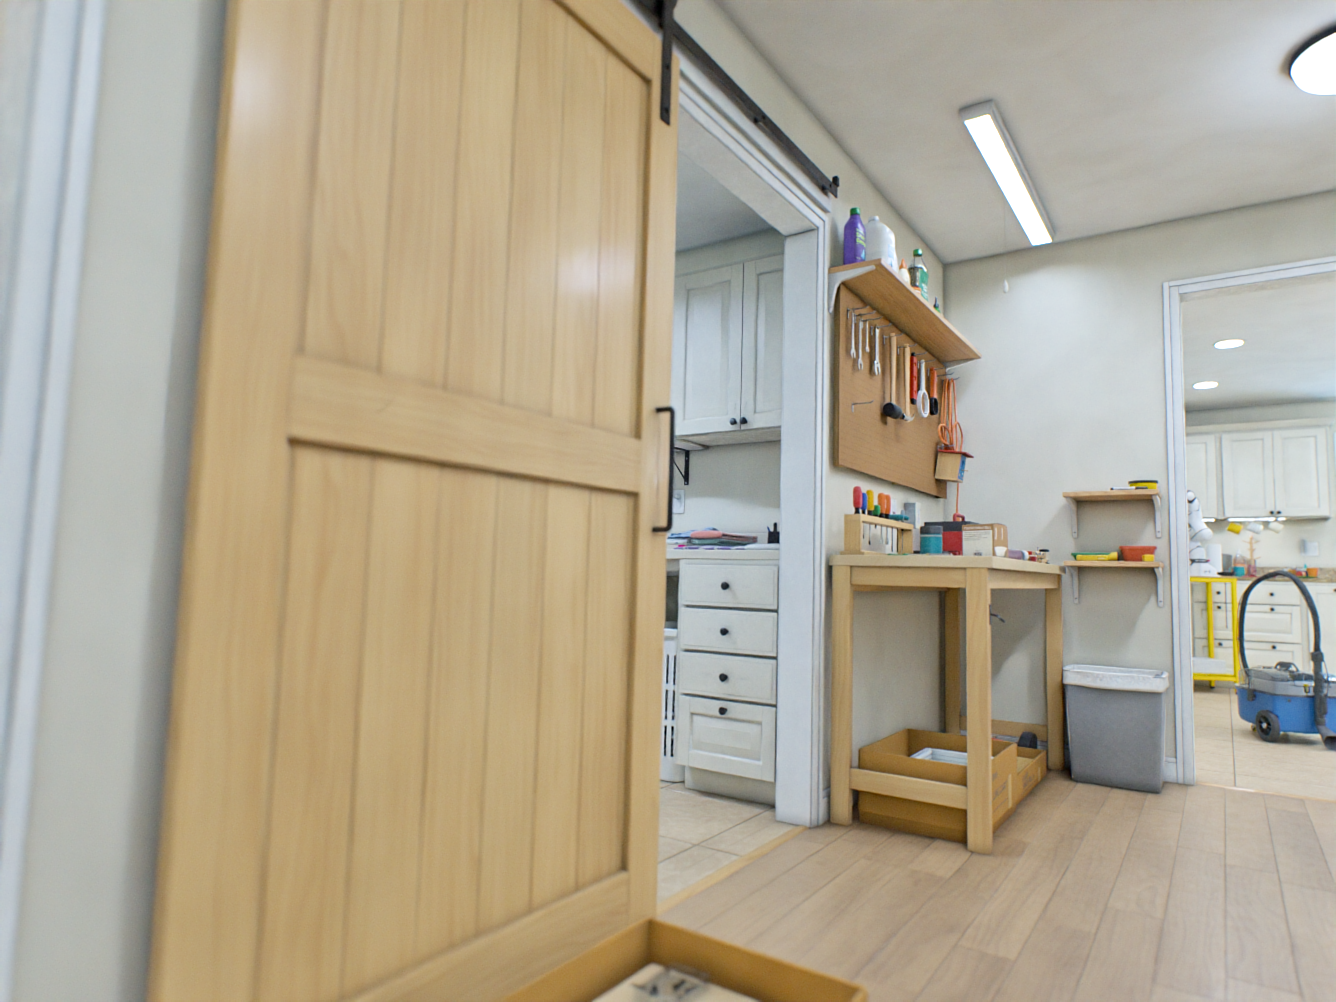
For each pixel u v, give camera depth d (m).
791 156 2.620
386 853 1.262
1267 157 3.016
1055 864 2.349
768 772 2.795
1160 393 3.531
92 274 0.991
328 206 1.212
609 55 1.794
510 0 1.543
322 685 1.181
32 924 0.923
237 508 1.070
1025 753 3.464
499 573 1.477
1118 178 3.202
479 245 1.459
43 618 0.927
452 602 1.385
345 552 1.219
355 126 1.254
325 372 1.181
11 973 0.906
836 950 1.771
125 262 1.022
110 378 1.004
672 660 3.183
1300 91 2.611
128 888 1.004
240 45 1.091
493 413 1.453
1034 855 2.423
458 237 1.419
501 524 1.484
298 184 1.155
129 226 1.027
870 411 3.100
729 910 1.968
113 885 0.991
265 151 1.116
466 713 1.403
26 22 0.970
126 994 0.999
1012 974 1.683
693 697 2.998
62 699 0.953
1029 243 3.839
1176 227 3.553
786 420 2.814
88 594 0.978
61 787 0.950
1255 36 2.356
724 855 2.353
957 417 4.018
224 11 1.134
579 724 1.646
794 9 2.297
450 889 1.363
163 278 1.059
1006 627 3.801
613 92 1.802
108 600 0.996
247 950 1.063
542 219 1.599
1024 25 2.337
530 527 1.546
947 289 4.105
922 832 2.589
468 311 1.433
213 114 1.118
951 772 2.550
